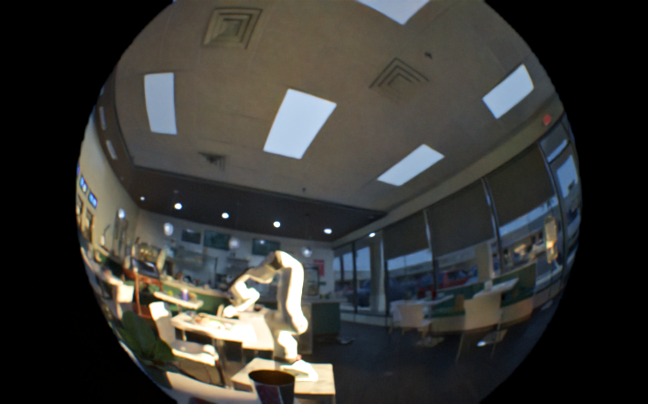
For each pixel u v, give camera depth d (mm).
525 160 1981
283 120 2349
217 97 1883
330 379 689
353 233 6608
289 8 1030
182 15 624
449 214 3536
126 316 131
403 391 975
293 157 3055
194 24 860
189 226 5680
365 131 2587
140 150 2355
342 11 1090
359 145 2857
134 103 1403
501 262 2248
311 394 525
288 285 919
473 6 492
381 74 1745
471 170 3170
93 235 1420
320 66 1688
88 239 1102
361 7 1033
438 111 2139
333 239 7449
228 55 1401
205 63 1402
